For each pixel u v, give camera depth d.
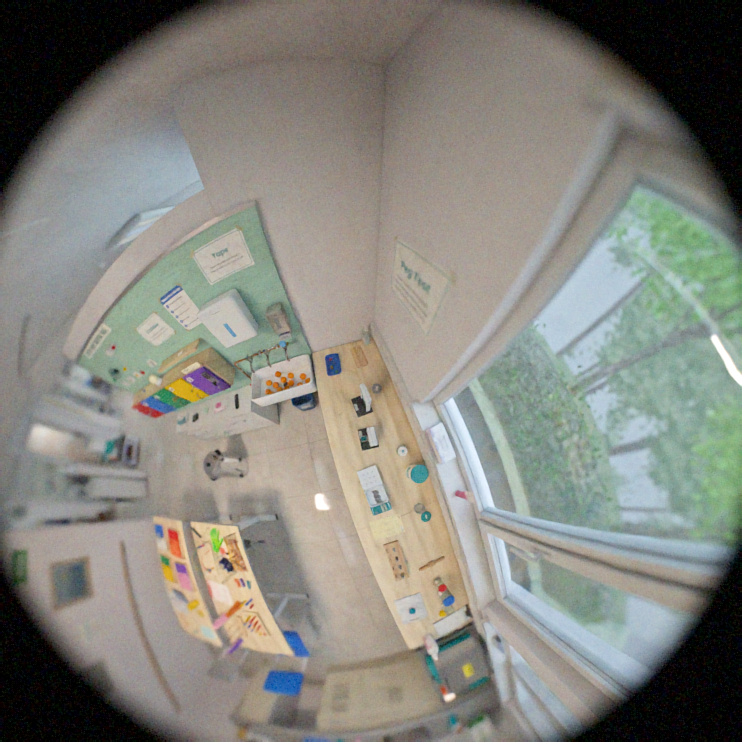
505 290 0.232
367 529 0.752
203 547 0.494
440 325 0.512
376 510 0.793
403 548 0.676
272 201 0.358
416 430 0.905
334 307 1.049
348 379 1.242
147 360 0.541
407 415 1.003
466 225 0.234
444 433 0.740
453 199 0.214
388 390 1.201
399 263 0.607
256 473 1.511
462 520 0.556
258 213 0.377
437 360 0.598
